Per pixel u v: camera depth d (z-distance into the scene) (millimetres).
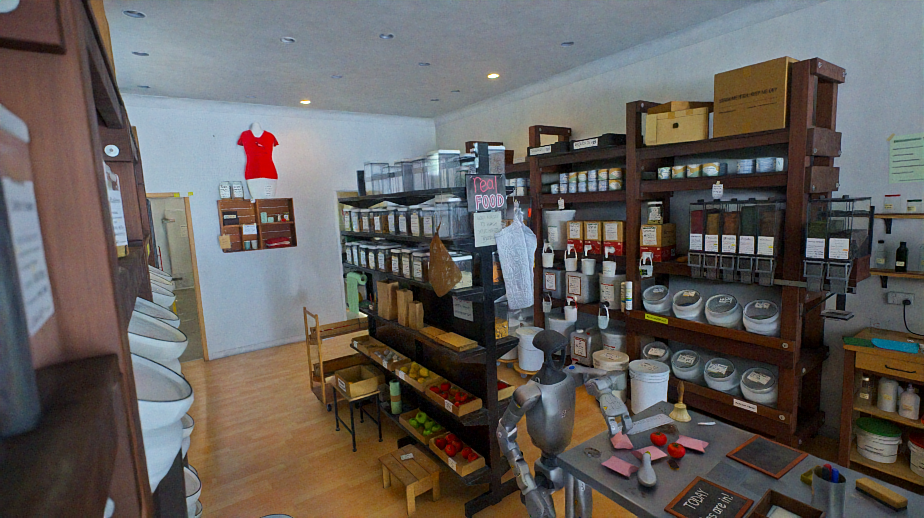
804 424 3012
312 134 6009
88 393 375
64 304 459
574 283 4288
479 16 3184
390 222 2983
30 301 327
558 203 4373
